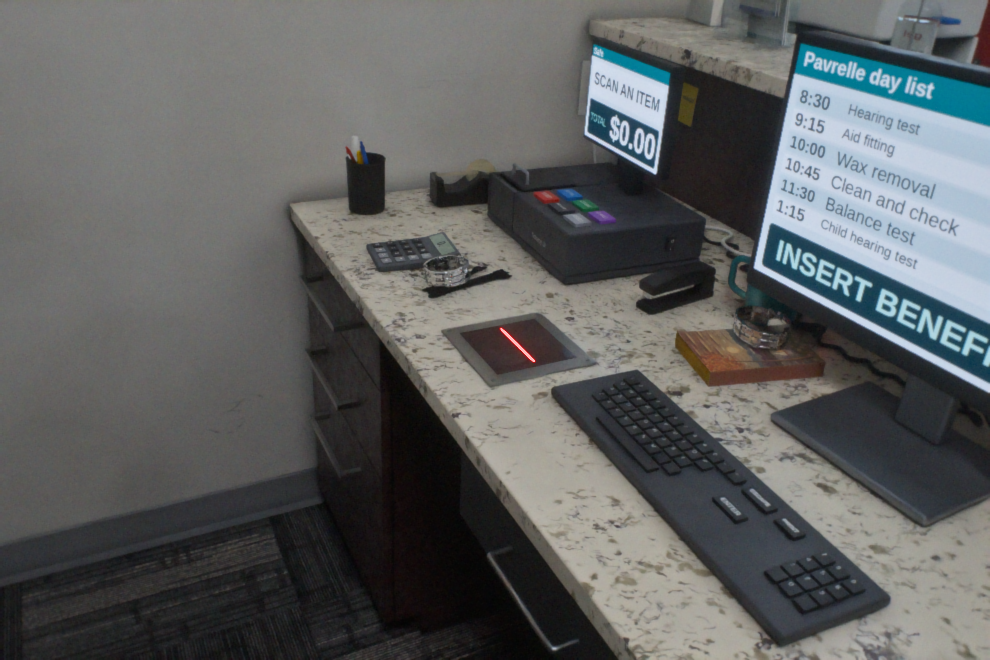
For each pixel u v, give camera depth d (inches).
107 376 64.68
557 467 37.44
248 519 75.99
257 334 68.63
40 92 54.35
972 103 33.03
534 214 56.16
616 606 30.49
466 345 46.31
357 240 58.86
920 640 29.73
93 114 56.26
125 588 68.56
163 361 66.13
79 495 68.06
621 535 33.77
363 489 62.20
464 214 64.16
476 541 63.71
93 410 65.40
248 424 71.99
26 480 65.54
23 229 57.51
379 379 53.50
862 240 38.64
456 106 67.40
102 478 68.28
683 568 32.31
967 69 33.17
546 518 34.47
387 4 61.48
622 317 50.39
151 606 67.05
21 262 58.38
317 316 65.93
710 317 50.89
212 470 72.45
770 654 28.90
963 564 33.18
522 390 42.85
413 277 53.99
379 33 62.16
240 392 70.30
